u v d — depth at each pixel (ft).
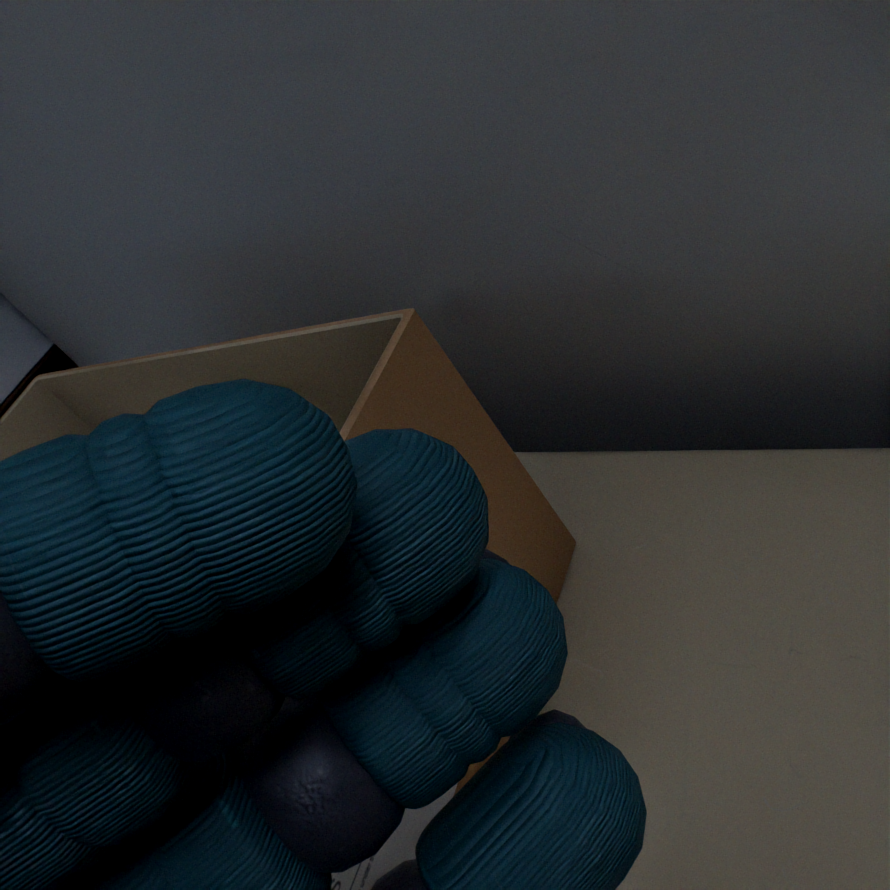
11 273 1.018
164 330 0.988
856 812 0.471
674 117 0.551
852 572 0.563
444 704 0.216
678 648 0.585
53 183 0.851
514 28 0.545
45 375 0.757
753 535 0.616
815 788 0.489
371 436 0.199
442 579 0.191
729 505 0.642
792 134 0.530
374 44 0.592
